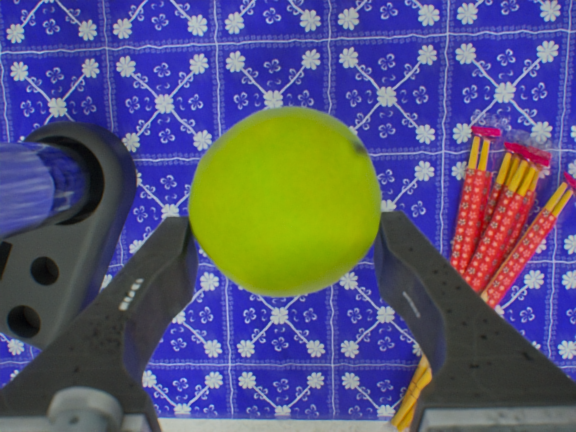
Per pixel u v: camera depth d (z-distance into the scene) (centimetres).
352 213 15.9
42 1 35.3
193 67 35.3
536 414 12.5
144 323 16.1
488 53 33.8
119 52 35.5
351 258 16.6
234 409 38.8
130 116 36.1
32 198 25.6
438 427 12.4
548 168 34.6
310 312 37.3
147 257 17.0
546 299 35.9
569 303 35.8
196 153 36.1
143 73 35.6
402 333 37.0
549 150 34.4
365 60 34.4
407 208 35.6
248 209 15.4
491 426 12.4
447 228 35.7
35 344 35.2
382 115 34.8
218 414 39.0
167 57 35.3
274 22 34.3
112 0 35.0
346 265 16.8
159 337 17.3
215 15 34.7
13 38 35.8
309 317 37.3
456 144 34.8
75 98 36.2
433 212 35.6
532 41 33.5
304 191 15.2
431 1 33.5
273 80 34.8
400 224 18.0
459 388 13.0
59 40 35.7
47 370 13.7
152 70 35.5
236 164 15.8
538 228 33.1
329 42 34.4
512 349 13.8
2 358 39.5
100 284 37.3
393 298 17.9
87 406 11.7
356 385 37.9
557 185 34.7
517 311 36.2
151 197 36.9
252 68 34.7
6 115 36.7
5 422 12.7
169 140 36.1
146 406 12.8
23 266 34.3
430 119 34.6
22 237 34.0
